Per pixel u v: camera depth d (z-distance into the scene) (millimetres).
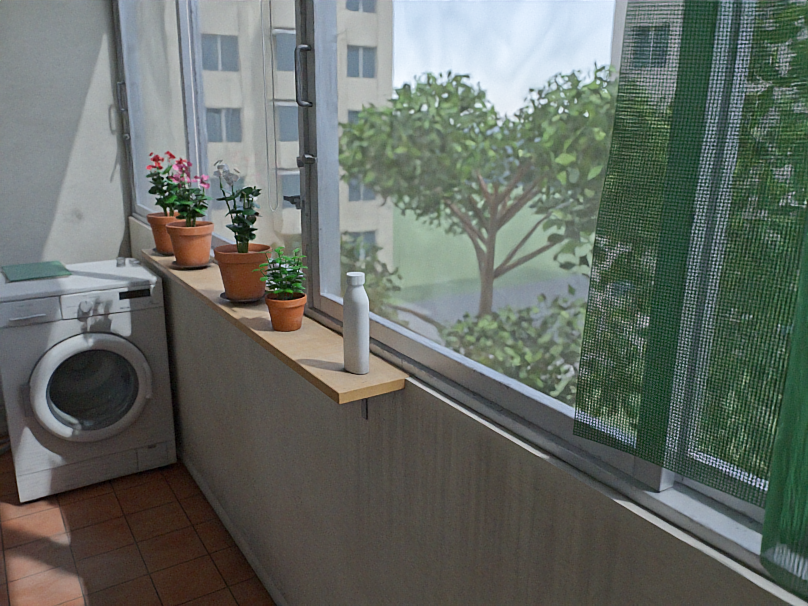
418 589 1315
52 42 2940
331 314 1557
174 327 2751
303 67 1497
